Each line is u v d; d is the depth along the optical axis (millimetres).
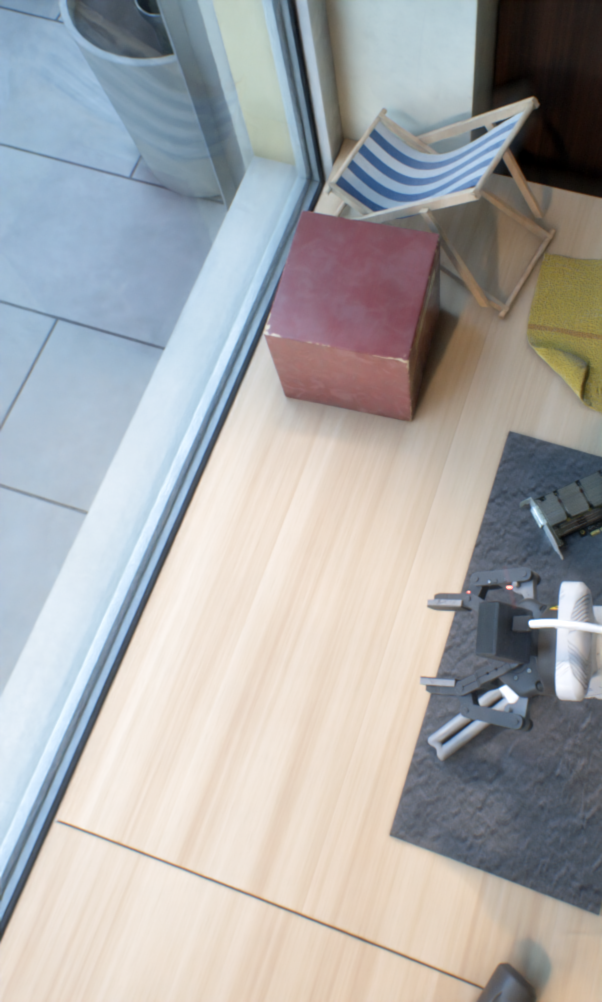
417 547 1170
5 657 1702
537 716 1084
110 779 1086
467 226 1349
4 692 1230
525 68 1333
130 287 1990
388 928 1013
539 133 1436
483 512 1183
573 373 1231
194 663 1131
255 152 1535
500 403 1240
